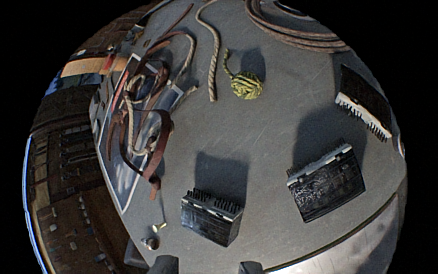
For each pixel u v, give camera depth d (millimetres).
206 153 262
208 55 208
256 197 234
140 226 466
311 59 127
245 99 204
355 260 236
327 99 139
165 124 216
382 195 113
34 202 644
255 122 206
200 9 159
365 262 211
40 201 750
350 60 79
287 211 211
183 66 228
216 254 308
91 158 1498
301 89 156
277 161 204
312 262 316
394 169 87
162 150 228
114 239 1363
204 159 267
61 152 1184
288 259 224
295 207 203
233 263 290
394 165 86
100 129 532
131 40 302
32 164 679
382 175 109
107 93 446
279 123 188
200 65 222
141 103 328
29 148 596
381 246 173
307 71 140
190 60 223
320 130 159
